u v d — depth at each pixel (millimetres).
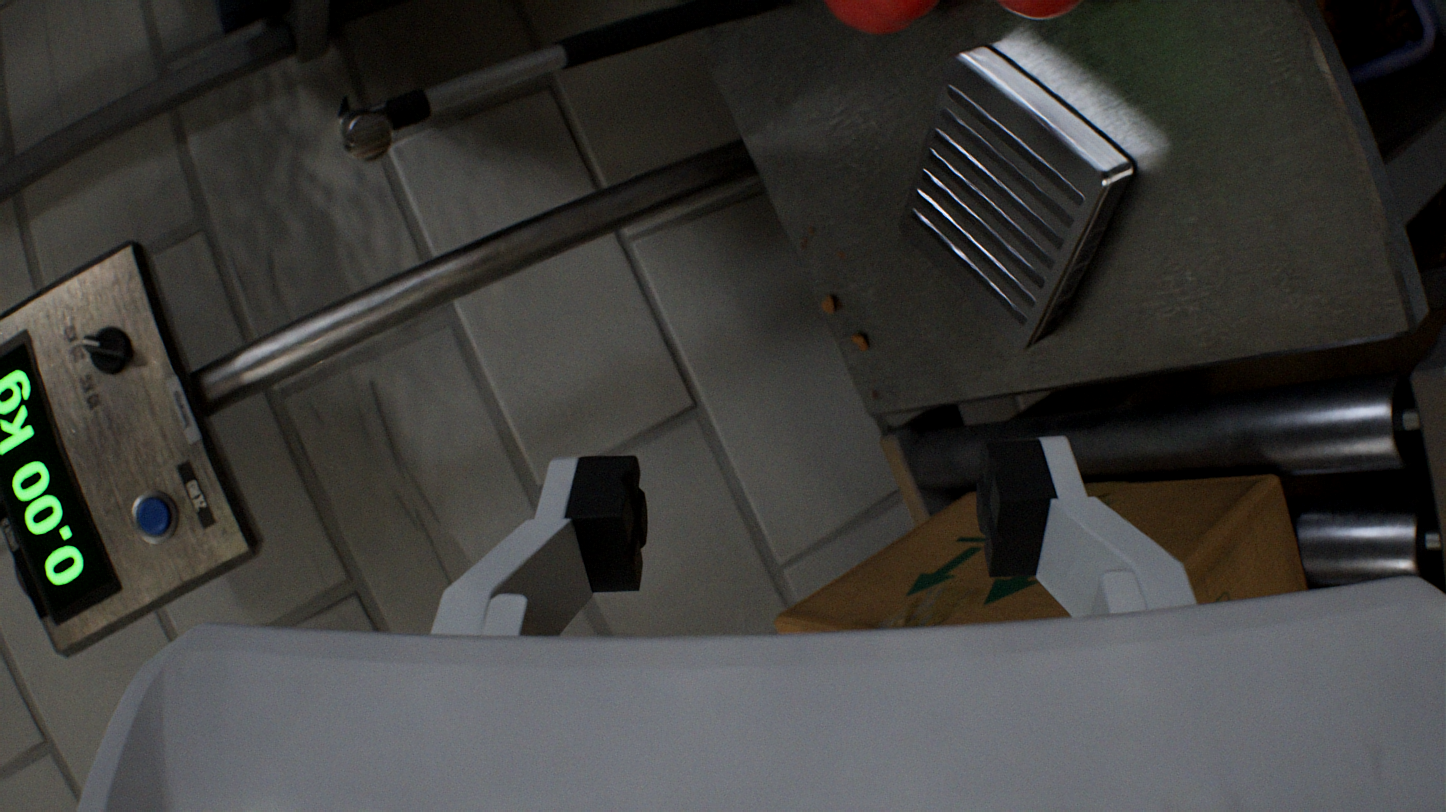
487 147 984
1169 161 433
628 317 1036
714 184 812
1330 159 350
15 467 531
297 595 870
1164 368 497
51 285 557
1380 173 342
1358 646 101
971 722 102
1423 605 104
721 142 1099
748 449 1084
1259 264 412
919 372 705
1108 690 103
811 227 740
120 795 93
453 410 953
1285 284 402
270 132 885
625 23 607
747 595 1071
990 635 113
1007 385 625
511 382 978
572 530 149
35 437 540
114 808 91
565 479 156
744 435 1083
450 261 709
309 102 904
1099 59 440
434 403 945
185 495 593
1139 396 1321
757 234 1110
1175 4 383
